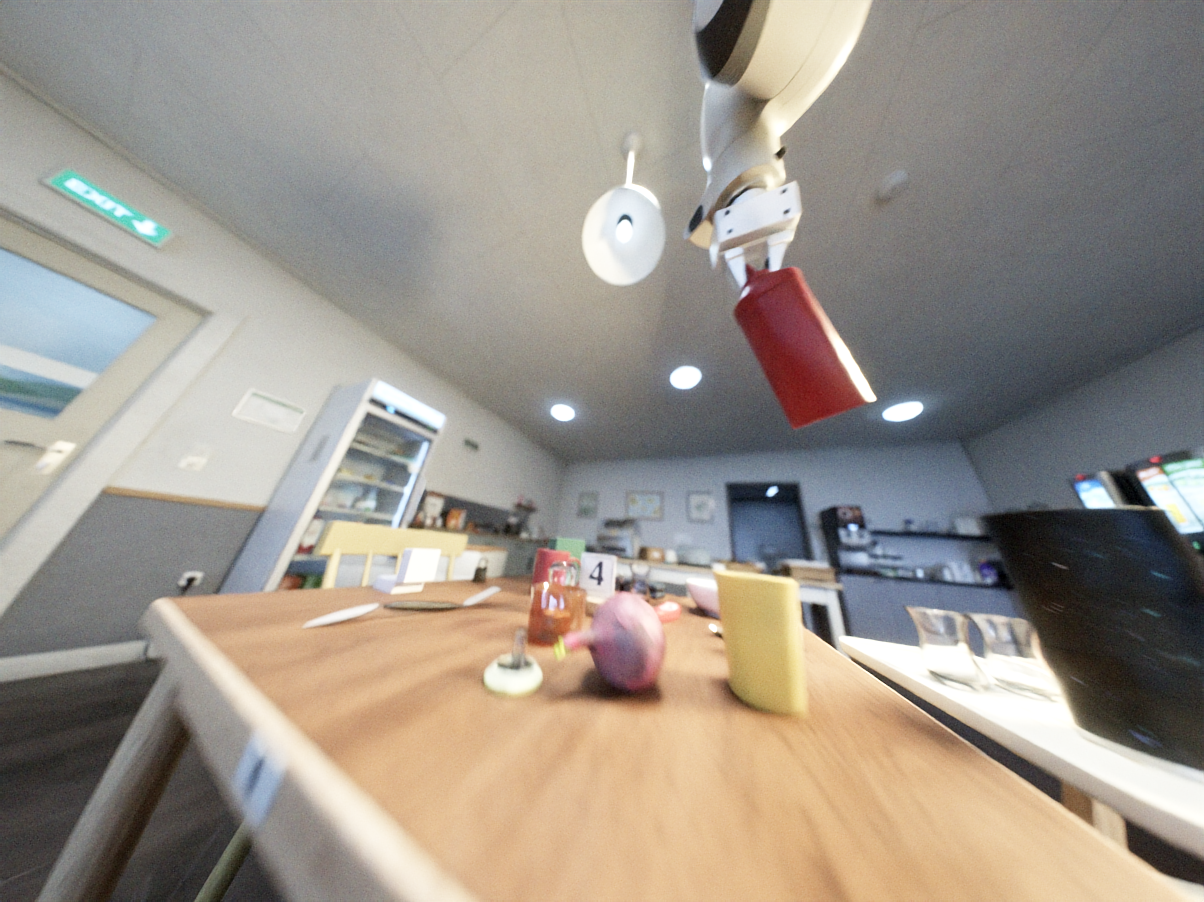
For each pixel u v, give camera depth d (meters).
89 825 0.220
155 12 0.947
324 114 1.172
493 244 1.640
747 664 0.210
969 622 2.335
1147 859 0.786
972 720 0.222
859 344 2.057
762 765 0.141
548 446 4.946
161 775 0.250
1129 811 0.137
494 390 3.269
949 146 1.065
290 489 1.689
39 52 1.053
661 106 1.060
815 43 0.240
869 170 1.162
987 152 1.066
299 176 1.399
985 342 1.910
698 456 4.568
